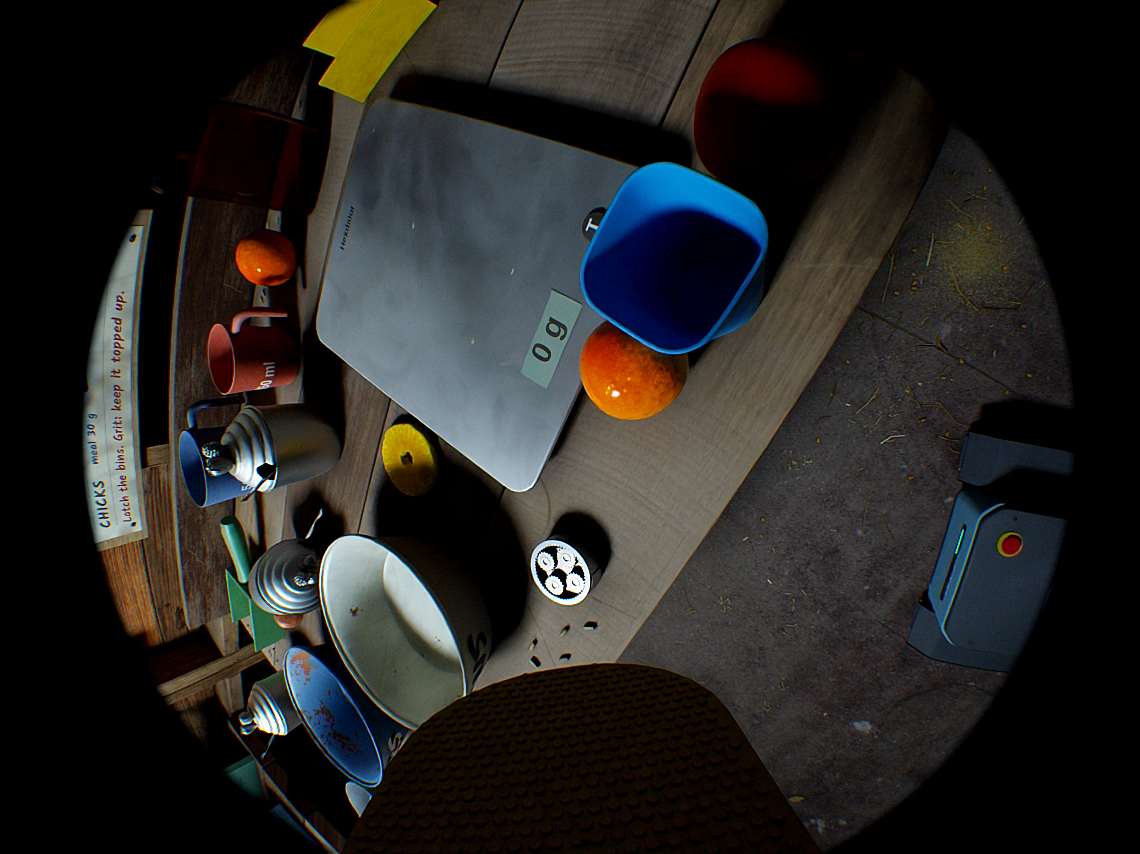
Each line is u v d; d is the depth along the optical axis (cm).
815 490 101.2
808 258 21.9
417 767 10.4
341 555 39.5
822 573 103.1
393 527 43.1
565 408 28.0
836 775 107.5
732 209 16.1
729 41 21.5
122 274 36.8
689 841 7.1
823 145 16.7
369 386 41.3
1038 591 61.4
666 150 24.4
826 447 98.5
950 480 86.5
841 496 98.5
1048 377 73.2
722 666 120.1
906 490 91.3
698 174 14.8
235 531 53.8
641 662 133.4
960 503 77.0
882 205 19.7
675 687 12.9
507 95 28.9
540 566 32.1
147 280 46.5
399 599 44.2
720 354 25.0
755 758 9.2
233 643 81.0
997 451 71.4
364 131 33.2
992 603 66.2
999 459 71.3
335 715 53.7
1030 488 68.8
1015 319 75.3
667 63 23.4
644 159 25.3
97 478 43.8
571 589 31.7
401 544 36.0
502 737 11.5
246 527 63.2
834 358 94.7
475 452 32.5
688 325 23.9
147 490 59.9
